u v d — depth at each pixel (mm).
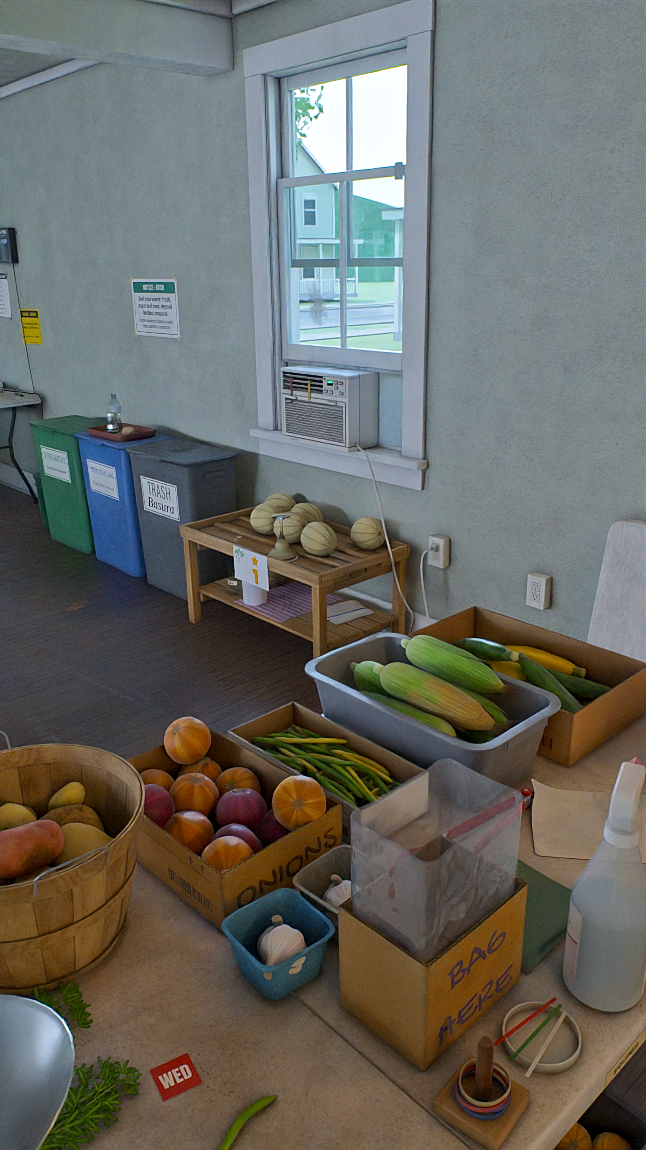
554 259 2710
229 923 1002
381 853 1214
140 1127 828
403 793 1249
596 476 2789
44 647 3654
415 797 1273
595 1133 1556
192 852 1083
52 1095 577
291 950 953
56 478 4832
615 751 1455
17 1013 626
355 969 923
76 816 1063
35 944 924
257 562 3378
